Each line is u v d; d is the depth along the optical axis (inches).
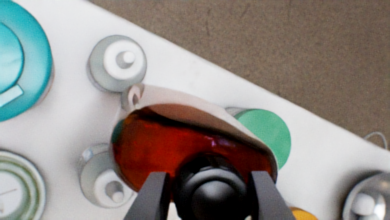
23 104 14.06
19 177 19.46
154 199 7.44
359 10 59.73
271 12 56.57
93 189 15.79
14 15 13.91
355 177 24.08
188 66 21.60
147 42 21.07
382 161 24.48
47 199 20.13
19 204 19.52
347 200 22.64
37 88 14.16
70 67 20.23
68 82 20.22
